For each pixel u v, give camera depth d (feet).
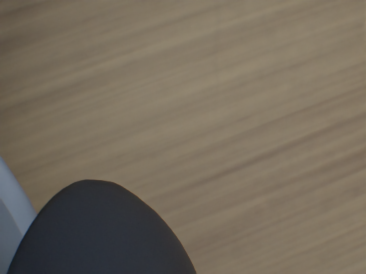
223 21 0.695
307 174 0.715
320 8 0.721
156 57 0.679
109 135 0.667
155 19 0.679
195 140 0.687
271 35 0.707
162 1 0.681
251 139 0.701
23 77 0.647
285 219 0.709
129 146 0.671
